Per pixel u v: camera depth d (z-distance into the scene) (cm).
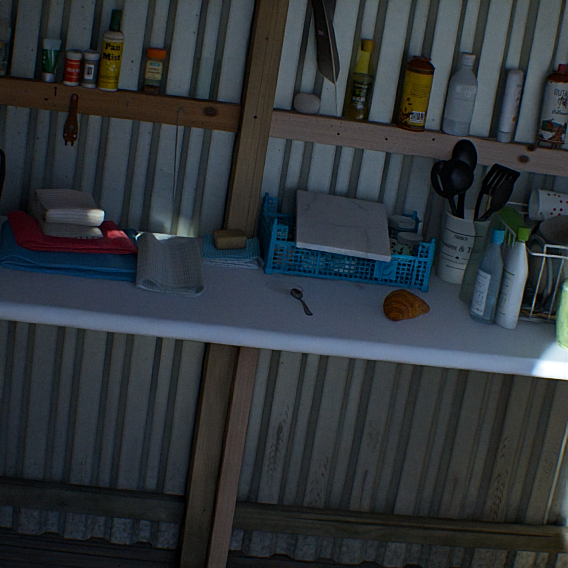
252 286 317.6
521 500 387.5
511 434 378.3
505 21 342.4
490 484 382.5
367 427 373.1
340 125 342.0
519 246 312.5
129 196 349.0
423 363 296.7
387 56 342.3
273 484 375.7
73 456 367.3
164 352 363.3
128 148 343.0
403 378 372.5
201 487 363.2
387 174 354.3
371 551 388.2
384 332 302.0
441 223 359.6
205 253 328.5
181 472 371.8
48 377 359.6
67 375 362.7
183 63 337.8
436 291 335.0
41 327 355.2
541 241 325.3
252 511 372.5
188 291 304.2
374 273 330.3
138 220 351.6
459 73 342.4
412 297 311.9
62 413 365.8
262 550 381.7
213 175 347.4
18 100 332.0
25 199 345.9
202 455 360.3
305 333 294.0
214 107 337.5
